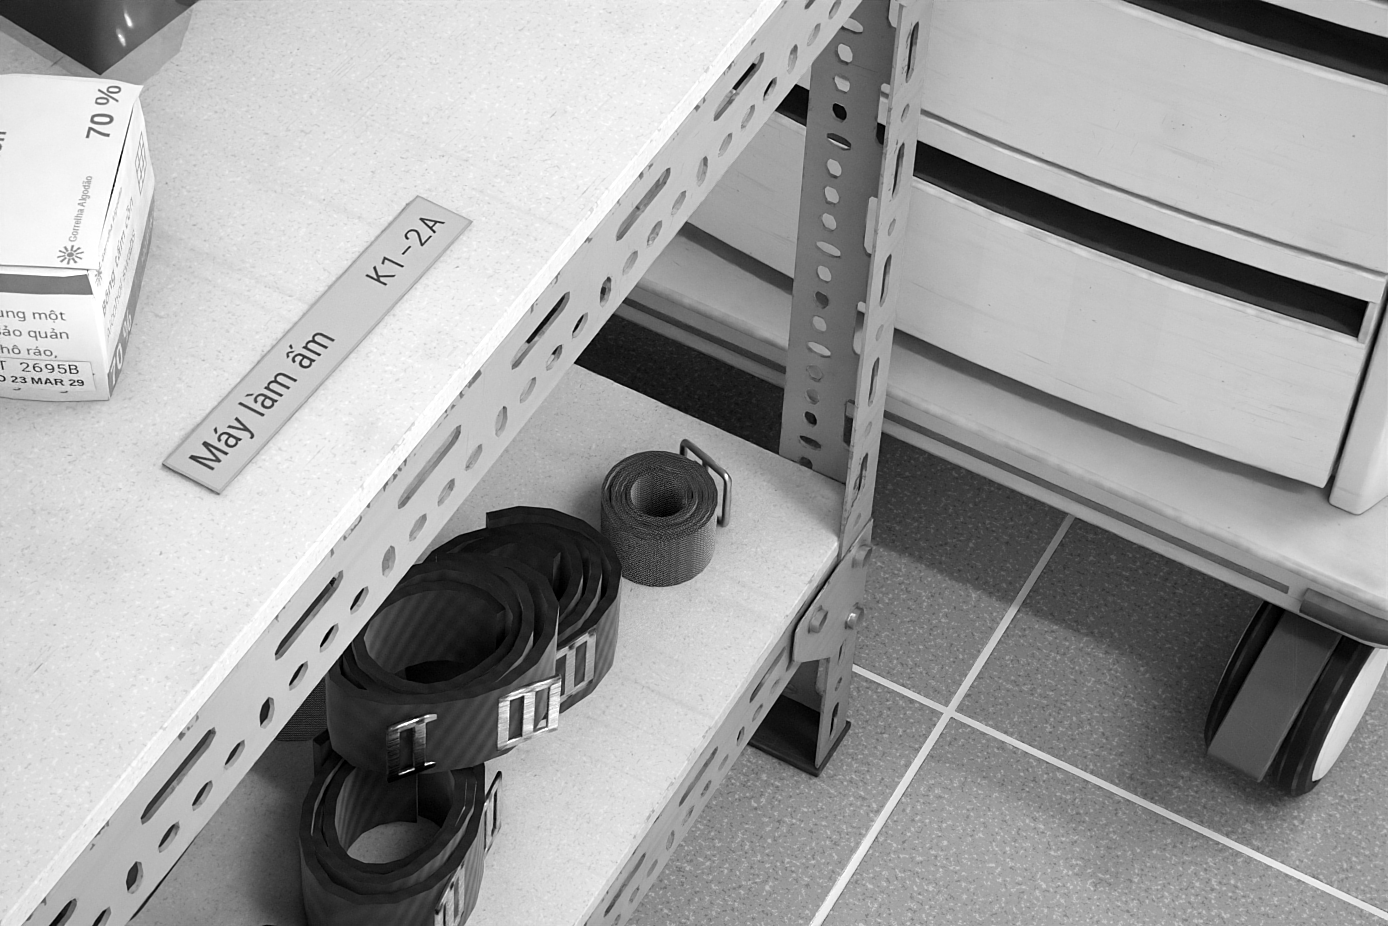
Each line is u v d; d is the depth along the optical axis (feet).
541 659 4.666
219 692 3.232
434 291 3.542
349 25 3.826
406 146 3.692
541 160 3.684
